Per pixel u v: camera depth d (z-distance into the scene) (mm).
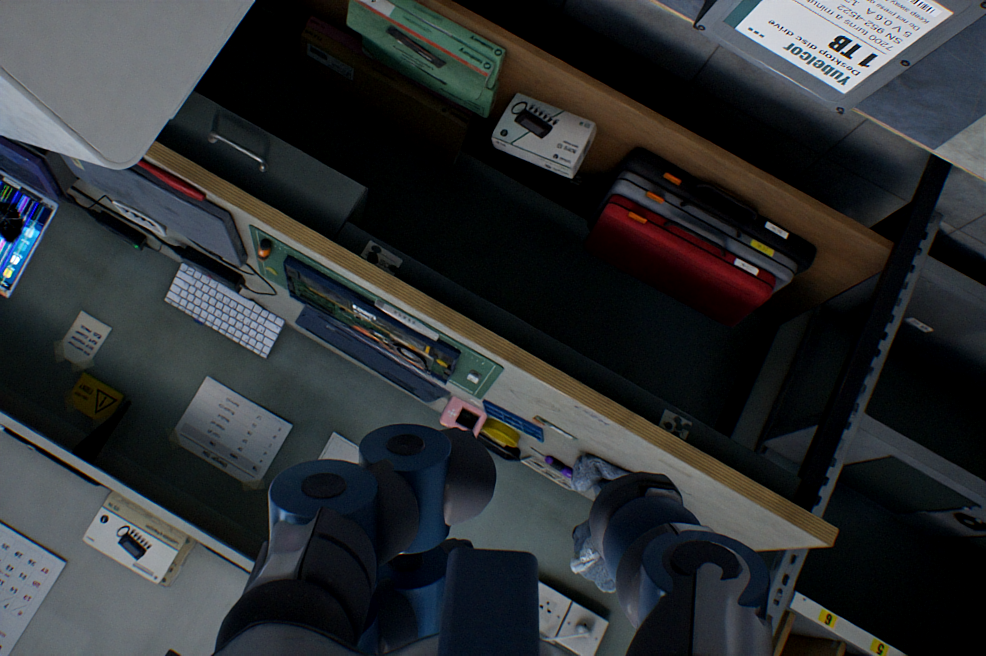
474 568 173
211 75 2591
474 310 1787
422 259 2504
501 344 1736
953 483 2056
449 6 1991
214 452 2325
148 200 1918
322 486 236
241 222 1828
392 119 2405
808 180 2352
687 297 2194
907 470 2111
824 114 2119
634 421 1720
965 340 2338
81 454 2162
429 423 2391
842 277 2105
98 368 2355
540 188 2467
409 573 259
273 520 232
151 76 1447
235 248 1919
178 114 1837
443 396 2215
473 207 2556
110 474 2291
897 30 564
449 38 2010
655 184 2051
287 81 2606
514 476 2375
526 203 2573
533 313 2492
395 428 262
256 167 1822
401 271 1795
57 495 2267
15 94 1331
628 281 2539
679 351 2499
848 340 2549
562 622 2268
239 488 2309
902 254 1893
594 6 2201
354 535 224
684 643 210
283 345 2411
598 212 2186
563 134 2072
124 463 2300
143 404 2342
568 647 2250
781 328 2541
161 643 2201
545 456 2168
